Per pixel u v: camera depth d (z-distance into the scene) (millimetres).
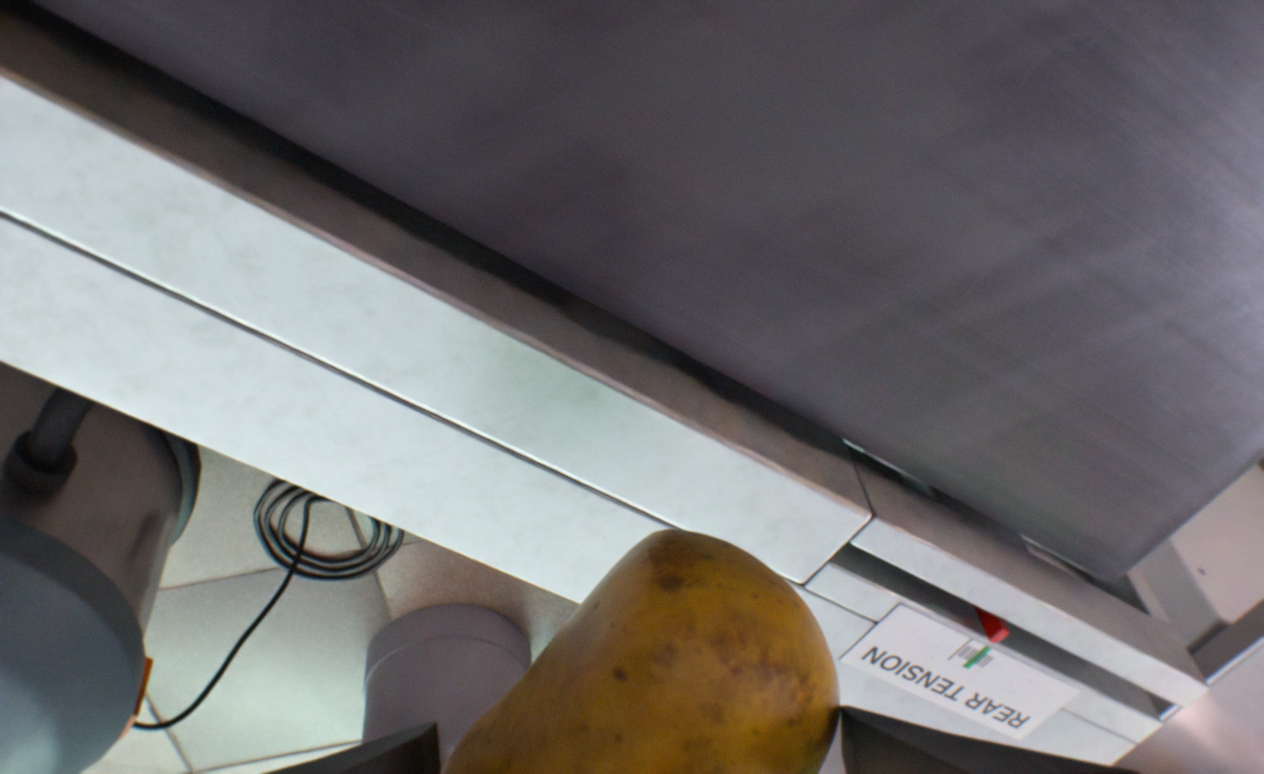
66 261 261
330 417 291
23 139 245
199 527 1443
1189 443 347
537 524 317
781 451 322
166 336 274
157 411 285
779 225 293
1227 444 349
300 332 277
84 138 246
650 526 321
